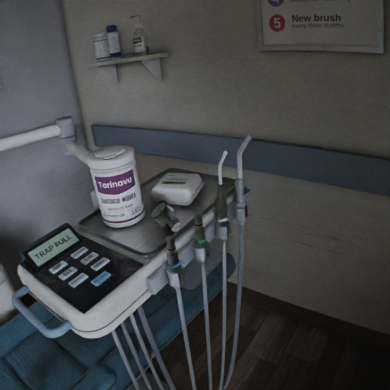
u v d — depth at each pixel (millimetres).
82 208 2101
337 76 985
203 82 1322
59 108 1799
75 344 852
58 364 783
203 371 1370
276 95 1155
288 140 1206
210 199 782
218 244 1697
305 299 1491
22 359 796
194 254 655
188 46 1283
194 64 1307
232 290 1786
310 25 952
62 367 774
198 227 622
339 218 1208
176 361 1436
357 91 965
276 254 1486
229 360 1410
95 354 819
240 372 1341
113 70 1579
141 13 1342
